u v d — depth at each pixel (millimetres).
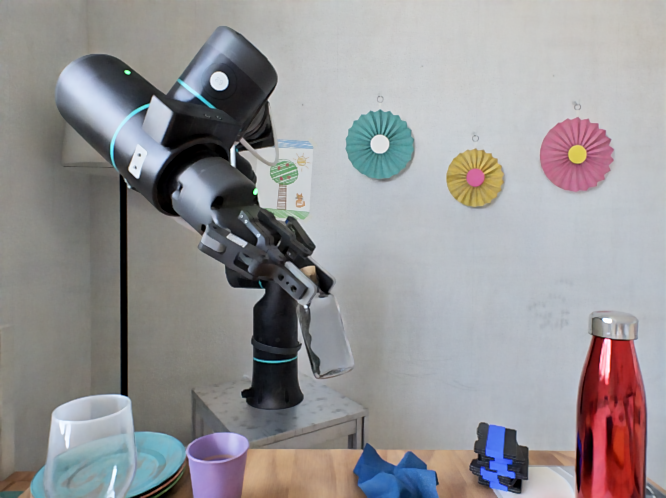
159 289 1617
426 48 1602
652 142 1625
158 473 593
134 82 456
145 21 1586
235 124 458
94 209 1605
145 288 1616
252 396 1134
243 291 1621
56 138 1405
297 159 1607
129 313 1618
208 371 1629
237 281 1143
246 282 1140
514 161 1620
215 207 400
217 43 522
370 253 1623
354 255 1623
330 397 1192
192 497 576
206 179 403
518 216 1627
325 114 1605
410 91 1607
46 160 1356
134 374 1626
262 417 1058
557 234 1631
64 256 1453
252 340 1150
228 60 519
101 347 1621
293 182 1610
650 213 1633
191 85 523
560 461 679
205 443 562
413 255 1626
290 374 1140
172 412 1632
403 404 1643
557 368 1647
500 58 1607
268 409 1104
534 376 1646
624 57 1613
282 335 1122
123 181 1376
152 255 1613
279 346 1120
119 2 1583
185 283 1618
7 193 1193
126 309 1394
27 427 1283
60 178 1428
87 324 1596
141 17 1585
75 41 1508
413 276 1628
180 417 1633
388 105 1607
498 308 1636
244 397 1129
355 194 1616
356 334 1632
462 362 1641
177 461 607
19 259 1241
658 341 1648
